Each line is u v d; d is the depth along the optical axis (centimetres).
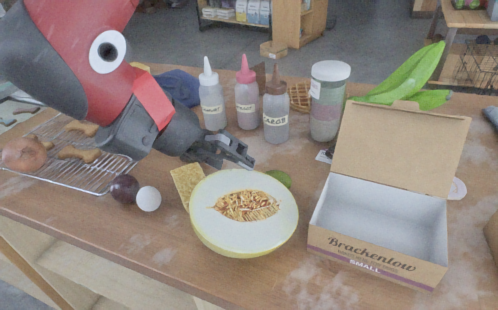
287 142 67.9
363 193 48.7
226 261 45.3
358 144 47.1
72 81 28.9
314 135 66.4
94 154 63.2
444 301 38.3
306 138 68.6
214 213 42.0
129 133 34.3
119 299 82.6
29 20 26.4
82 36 28.6
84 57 29.2
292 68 325.0
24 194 61.1
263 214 43.6
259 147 67.3
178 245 48.3
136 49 421.9
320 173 59.0
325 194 50.6
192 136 39.9
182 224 51.6
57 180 63.8
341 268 42.9
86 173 64.9
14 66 26.9
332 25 437.2
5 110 115.0
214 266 44.8
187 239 49.1
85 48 29.1
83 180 63.1
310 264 43.8
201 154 43.2
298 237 47.6
